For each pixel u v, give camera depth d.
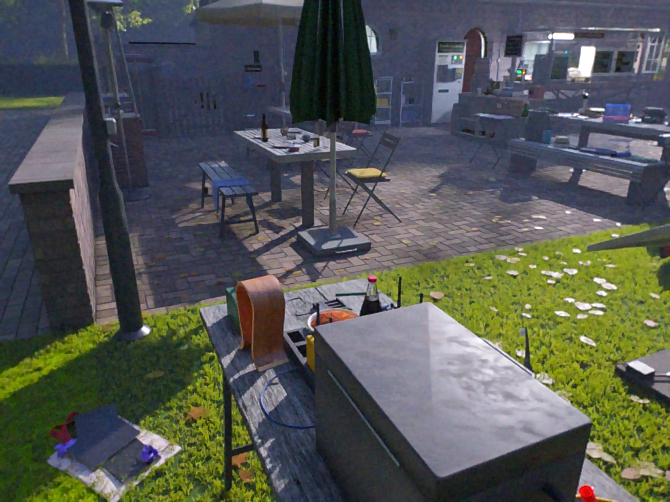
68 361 2.731
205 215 5.252
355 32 3.621
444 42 11.215
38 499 1.866
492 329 3.060
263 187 6.377
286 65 10.627
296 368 1.319
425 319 1.007
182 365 2.699
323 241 4.290
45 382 2.532
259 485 1.935
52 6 49.830
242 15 7.191
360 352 0.895
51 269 2.878
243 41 12.412
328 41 3.625
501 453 0.668
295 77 3.808
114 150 6.087
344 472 0.937
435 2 11.121
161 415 2.324
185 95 10.055
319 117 3.817
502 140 9.090
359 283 1.861
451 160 8.047
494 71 12.793
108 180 2.623
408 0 10.853
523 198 5.899
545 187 6.397
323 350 0.944
